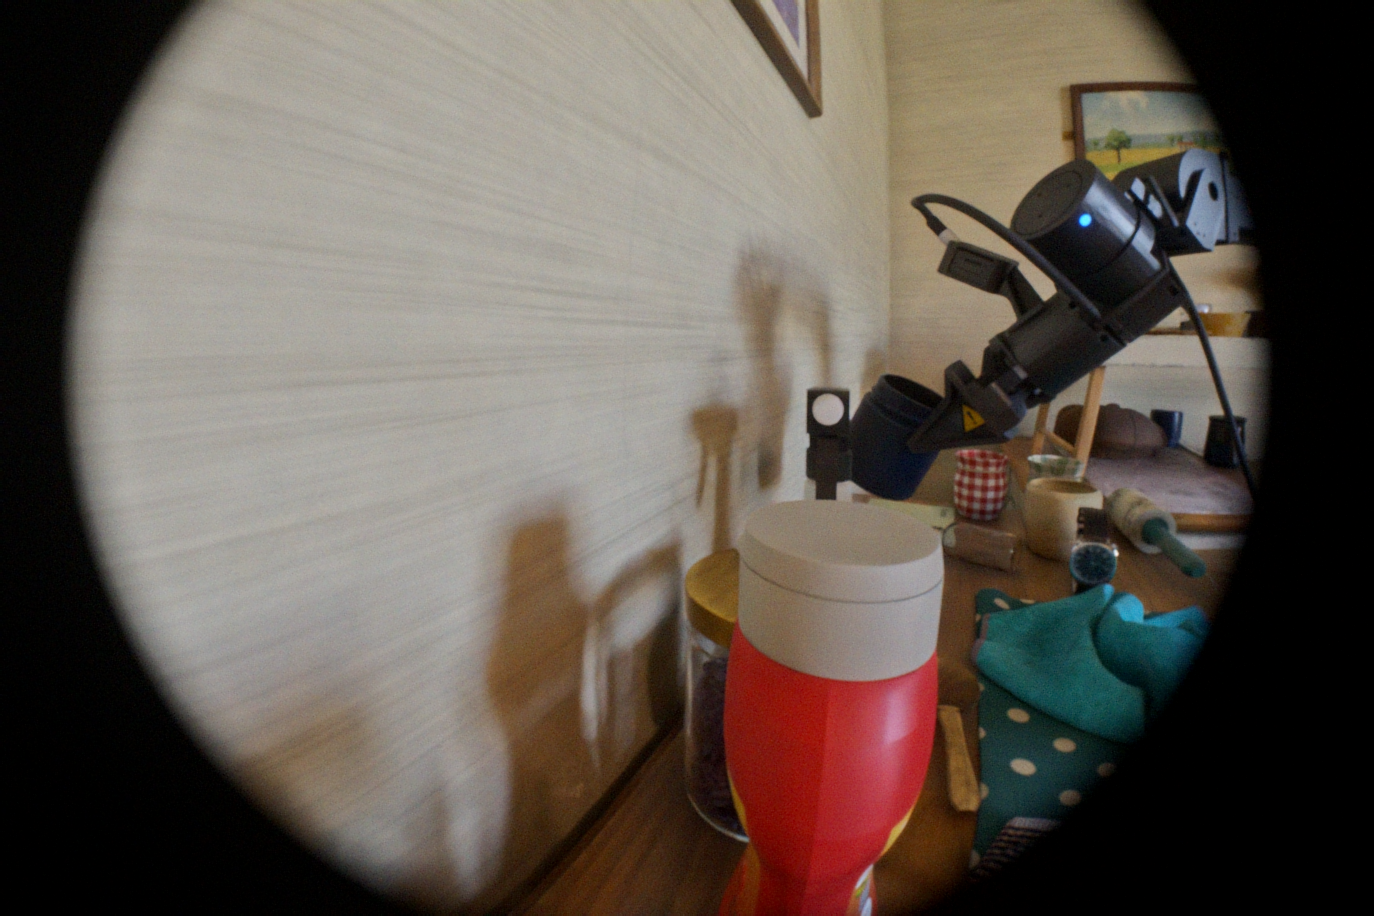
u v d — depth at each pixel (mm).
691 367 353
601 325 261
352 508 150
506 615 207
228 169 117
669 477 329
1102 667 268
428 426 174
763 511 153
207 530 115
